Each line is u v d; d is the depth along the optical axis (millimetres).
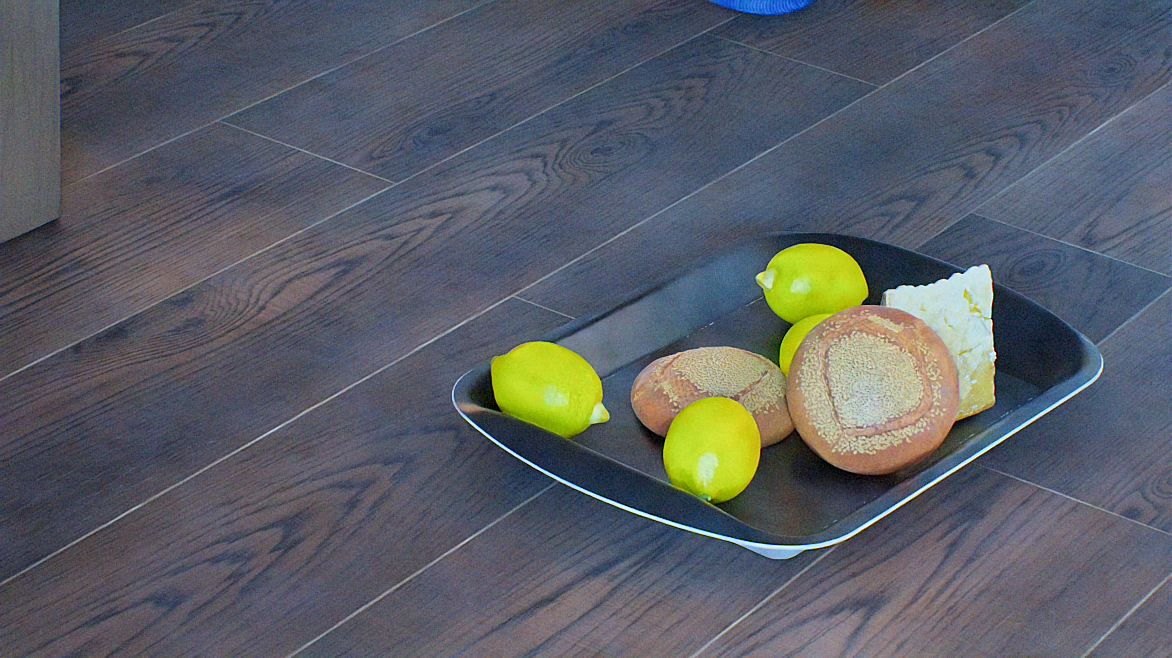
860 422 2074
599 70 2719
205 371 2175
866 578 1990
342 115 2592
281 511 2013
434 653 1877
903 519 2060
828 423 2080
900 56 2798
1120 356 2296
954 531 2051
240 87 2629
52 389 2136
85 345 2197
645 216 2456
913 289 2130
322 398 2152
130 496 2016
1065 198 2544
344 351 2217
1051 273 2415
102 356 2184
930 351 2092
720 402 2043
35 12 2282
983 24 2884
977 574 2004
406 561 1969
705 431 2022
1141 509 2094
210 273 2312
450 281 2329
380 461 2080
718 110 2658
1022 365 2244
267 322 2248
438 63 2707
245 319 2250
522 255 2377
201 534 1980
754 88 2707
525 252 2382
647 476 1988
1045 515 2078
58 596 1904
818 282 2251
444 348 2231
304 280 2313
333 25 2769
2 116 2287
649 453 2104
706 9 2869
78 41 2694
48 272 2295
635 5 2865
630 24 2822
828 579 1985
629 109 2646
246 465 2062
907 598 1972
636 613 1933
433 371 2199
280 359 2199
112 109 2569
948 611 1961
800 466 2103
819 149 2598
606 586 1959
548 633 1905
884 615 1951
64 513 1992
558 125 2605
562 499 2052
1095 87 2764
